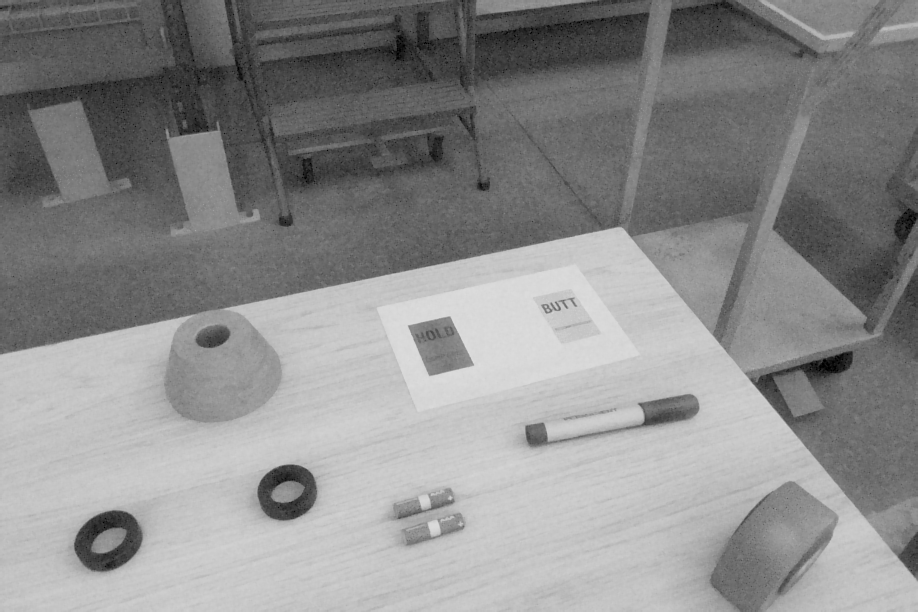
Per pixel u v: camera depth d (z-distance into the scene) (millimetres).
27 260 2098
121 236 2184
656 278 742
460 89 2333
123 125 2642
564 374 647
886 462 1649
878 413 1750
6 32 1788
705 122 2729
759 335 1714
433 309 703
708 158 2550
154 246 2153
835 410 1754
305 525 537
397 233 2217
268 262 2110
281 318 692
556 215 2297
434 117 2241
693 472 576
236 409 601
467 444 592
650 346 674
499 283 732
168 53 1937
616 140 2626
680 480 571
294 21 2079
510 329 685
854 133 2690
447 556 522
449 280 735
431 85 2349
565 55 3116
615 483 568
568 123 2707
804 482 571
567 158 2535
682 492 563
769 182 1298
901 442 1690
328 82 2905
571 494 560
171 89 2002
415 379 639
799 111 1199
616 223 1852
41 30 1807
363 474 570
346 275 2075
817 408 1684
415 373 644
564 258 763
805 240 2227
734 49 3188
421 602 498
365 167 2473
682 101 2843
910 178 2160
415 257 2137
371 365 651
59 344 663
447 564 518
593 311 705
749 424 611
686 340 680
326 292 719
